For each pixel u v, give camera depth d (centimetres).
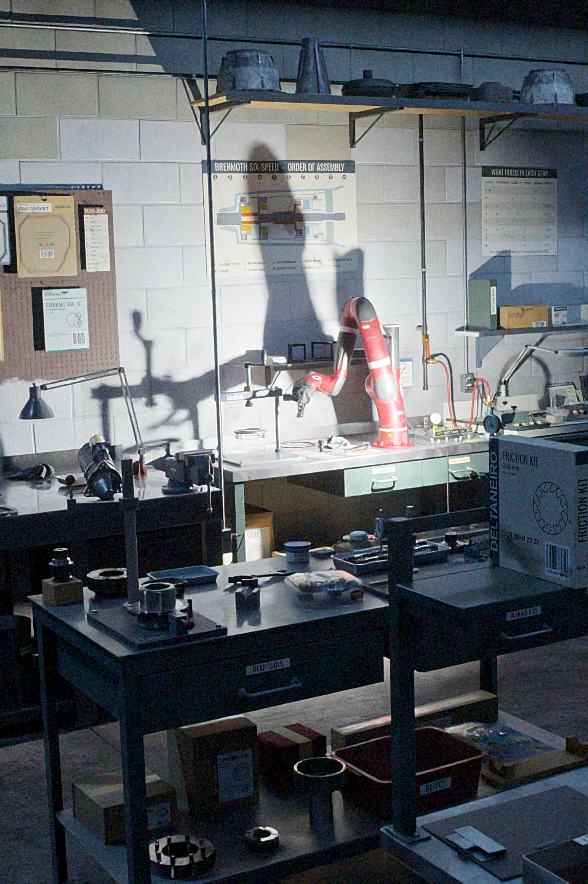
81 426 620.0
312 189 668.9
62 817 377.9
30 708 511.3
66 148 601.3
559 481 197.9
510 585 200.9
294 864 348.1
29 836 418.9
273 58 649.9
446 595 196.2
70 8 594.7
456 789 380.0
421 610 201.4
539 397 757.9
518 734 432.6
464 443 648.9
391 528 204.6
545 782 230.3
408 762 209.5
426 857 202.9
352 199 681.6
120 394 628.3
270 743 398.4
